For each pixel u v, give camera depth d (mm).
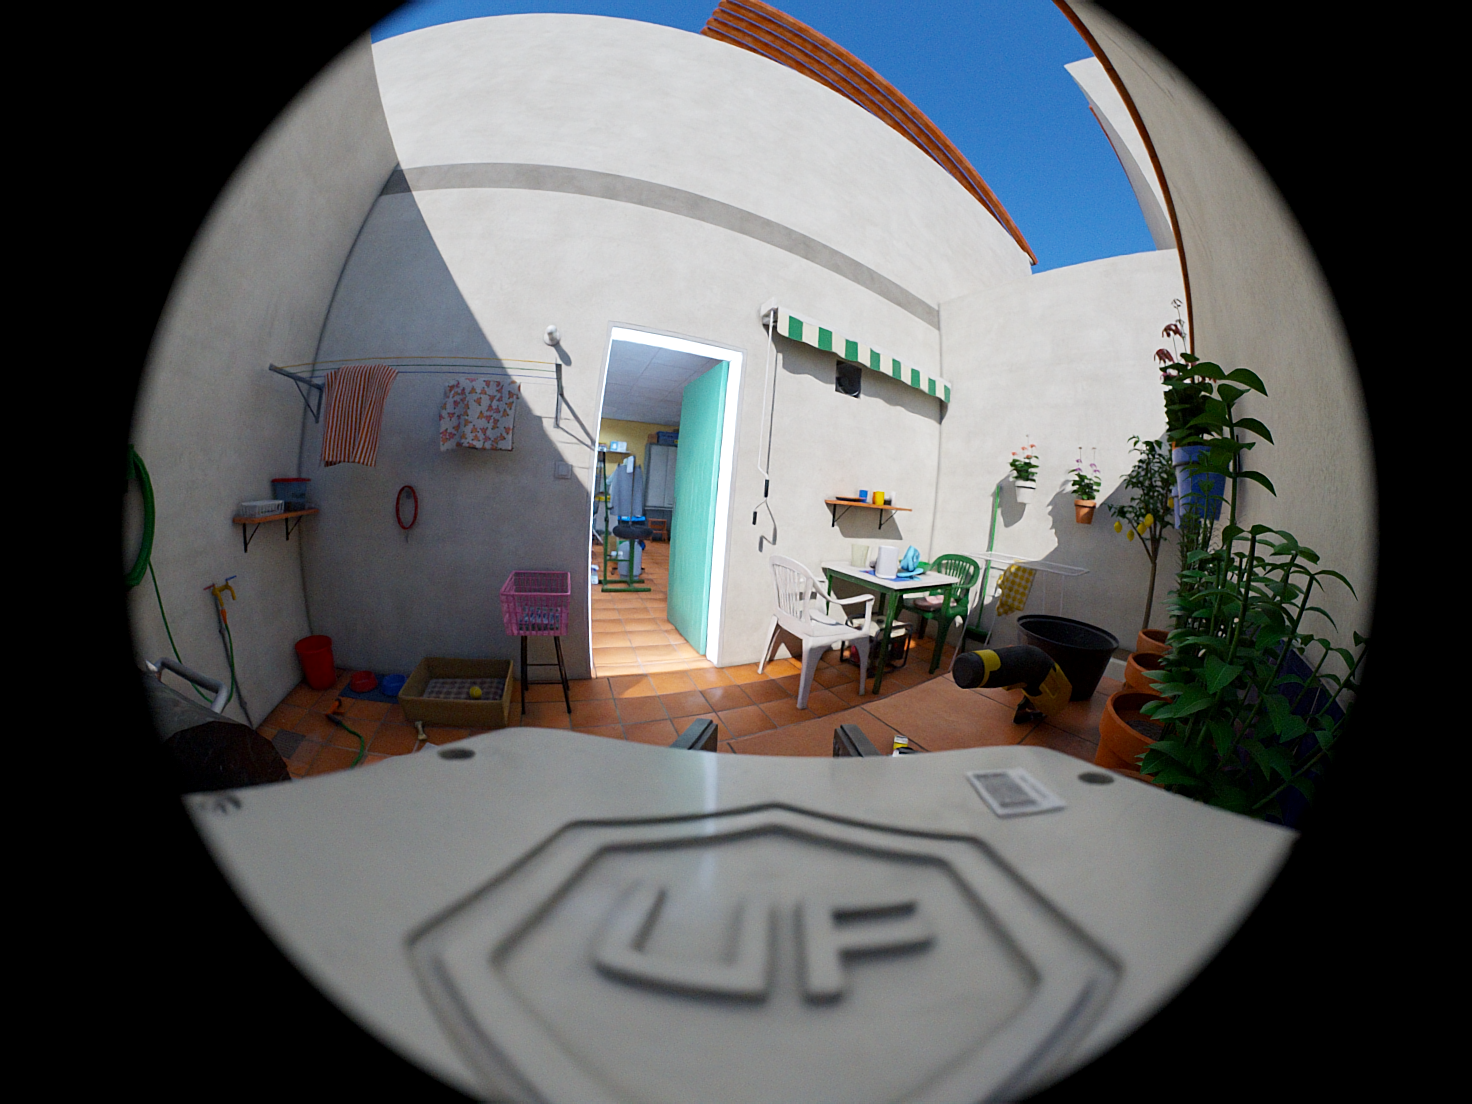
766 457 2368
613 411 7123
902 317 2820
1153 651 333
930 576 2346
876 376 2732
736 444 2262
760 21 1748
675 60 1456
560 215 1533
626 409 6849
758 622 2491
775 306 2044
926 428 3075
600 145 1498
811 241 2319
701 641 2537
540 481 1771
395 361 1270
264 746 99
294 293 584
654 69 1423
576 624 1941
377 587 1364
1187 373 81
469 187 1195
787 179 2148
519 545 1755
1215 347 378
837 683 2267
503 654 1753
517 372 1627
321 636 1114
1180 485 464
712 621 2473
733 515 2311
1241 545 295
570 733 52
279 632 807
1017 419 2456
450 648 1599
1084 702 413
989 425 2700
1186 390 433
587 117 1379
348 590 1263
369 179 675
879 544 2935
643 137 1606
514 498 1716
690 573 2733
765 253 2169
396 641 1431
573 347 1745
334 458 922
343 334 1044
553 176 1434
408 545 1450
